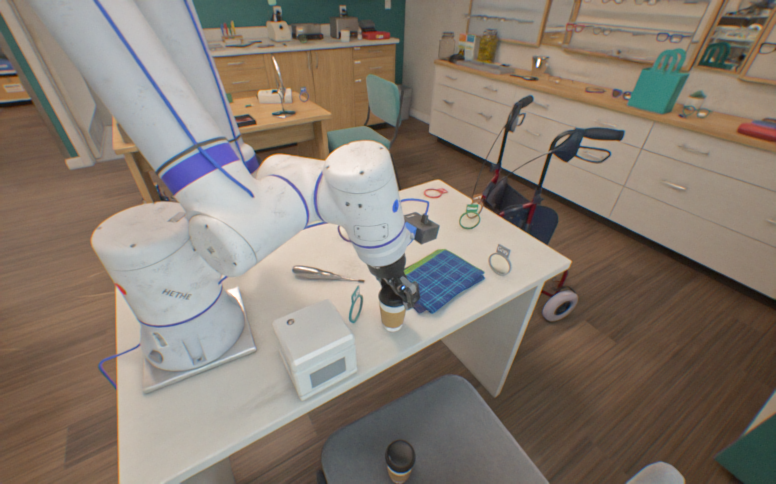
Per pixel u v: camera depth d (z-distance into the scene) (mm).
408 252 1008
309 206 533
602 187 2348
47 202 2651
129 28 394
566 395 1458
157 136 410
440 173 3146
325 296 863
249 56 2914
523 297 1118
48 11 371
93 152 3246
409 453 747
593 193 2414
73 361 1556
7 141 3620
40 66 2688
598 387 1489
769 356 1626
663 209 2083
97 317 1759
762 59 1799
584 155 2383
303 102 2242
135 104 399
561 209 2668
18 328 1698
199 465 565
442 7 3514
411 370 1542
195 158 424
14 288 1915
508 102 2765
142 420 615
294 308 830
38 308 1802
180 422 613
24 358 1565
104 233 559
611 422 1370
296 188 518
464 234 1084
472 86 3023
